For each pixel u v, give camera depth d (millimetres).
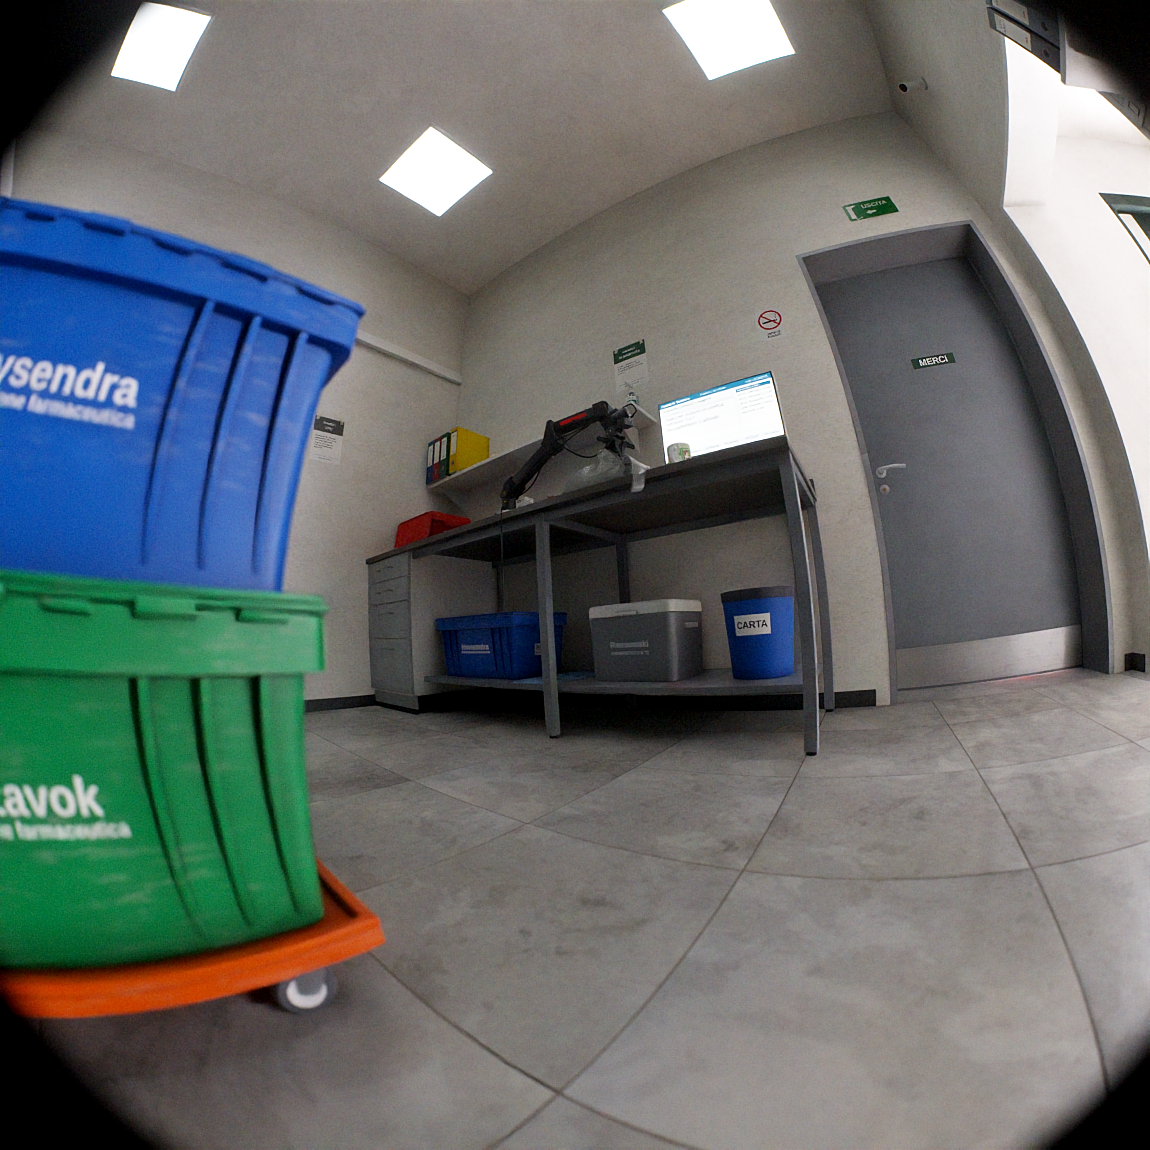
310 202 1911
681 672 1549
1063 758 529
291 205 1862
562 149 1954
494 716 2069
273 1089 107
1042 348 1048
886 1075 131
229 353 256
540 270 2835
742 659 1383
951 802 574
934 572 1573
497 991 316
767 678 1331
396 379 2727
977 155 833
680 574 2040
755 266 1871
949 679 1489
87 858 113
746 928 405
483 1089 178
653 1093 178
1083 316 784
